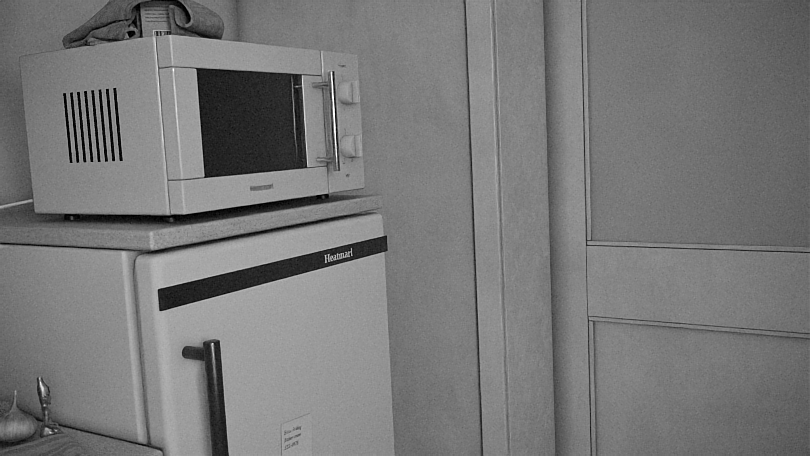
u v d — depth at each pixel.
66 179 1.243
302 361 1.329
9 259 1.242
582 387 1.982
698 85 1.768
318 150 1.377
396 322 1.912
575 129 1.911
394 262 1.894
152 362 1.095
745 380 1.789
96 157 1.201
